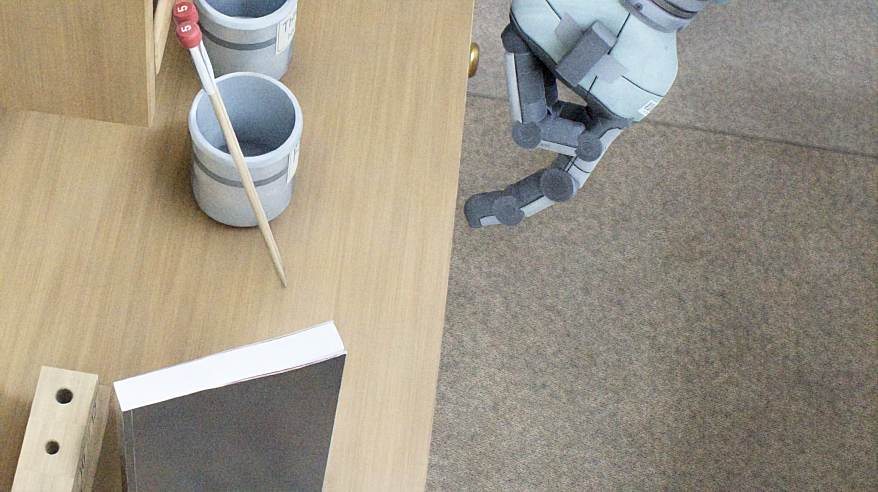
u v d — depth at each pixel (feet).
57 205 4.332
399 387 4.005
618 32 2.650
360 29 4.632
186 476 3.573
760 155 7.757
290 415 3.446
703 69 8.059
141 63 3.155
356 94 4.505
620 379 7.113
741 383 7.074
